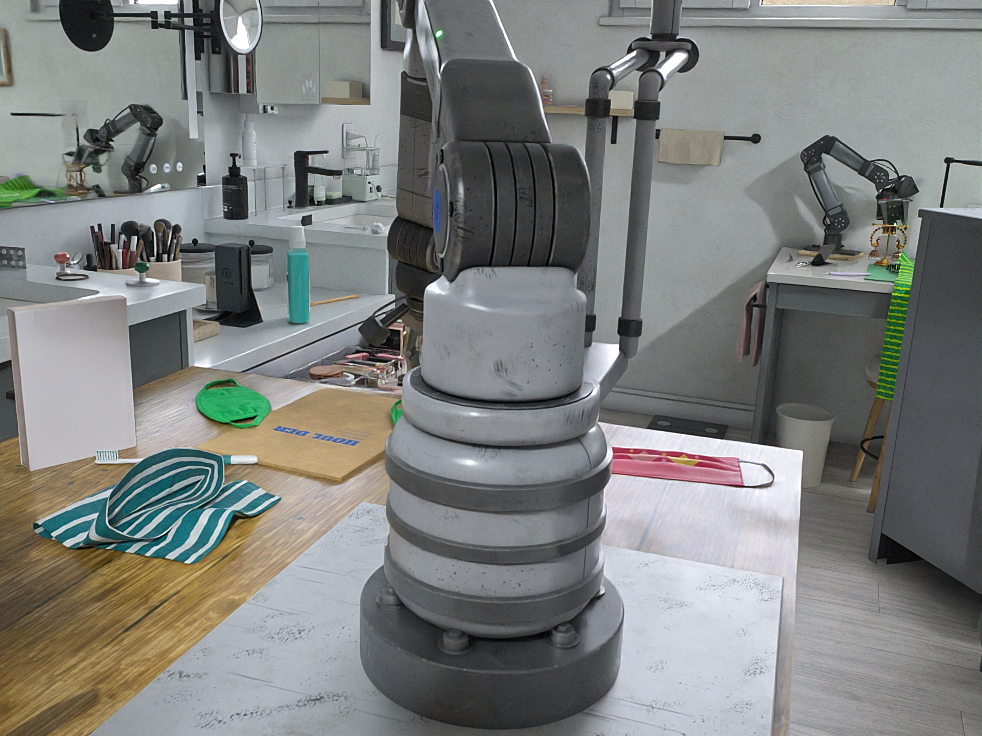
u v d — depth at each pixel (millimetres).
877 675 2211
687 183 3742
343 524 957
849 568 2727
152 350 1636
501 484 628
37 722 668
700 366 3897
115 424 1162
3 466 1110
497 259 627
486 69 704
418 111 979
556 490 635
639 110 828
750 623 801
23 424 1094
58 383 1100
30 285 1688
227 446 1188
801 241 3643
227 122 2647
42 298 1686
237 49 2228
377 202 3150
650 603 827
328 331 2162
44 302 1686
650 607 821
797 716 2050
